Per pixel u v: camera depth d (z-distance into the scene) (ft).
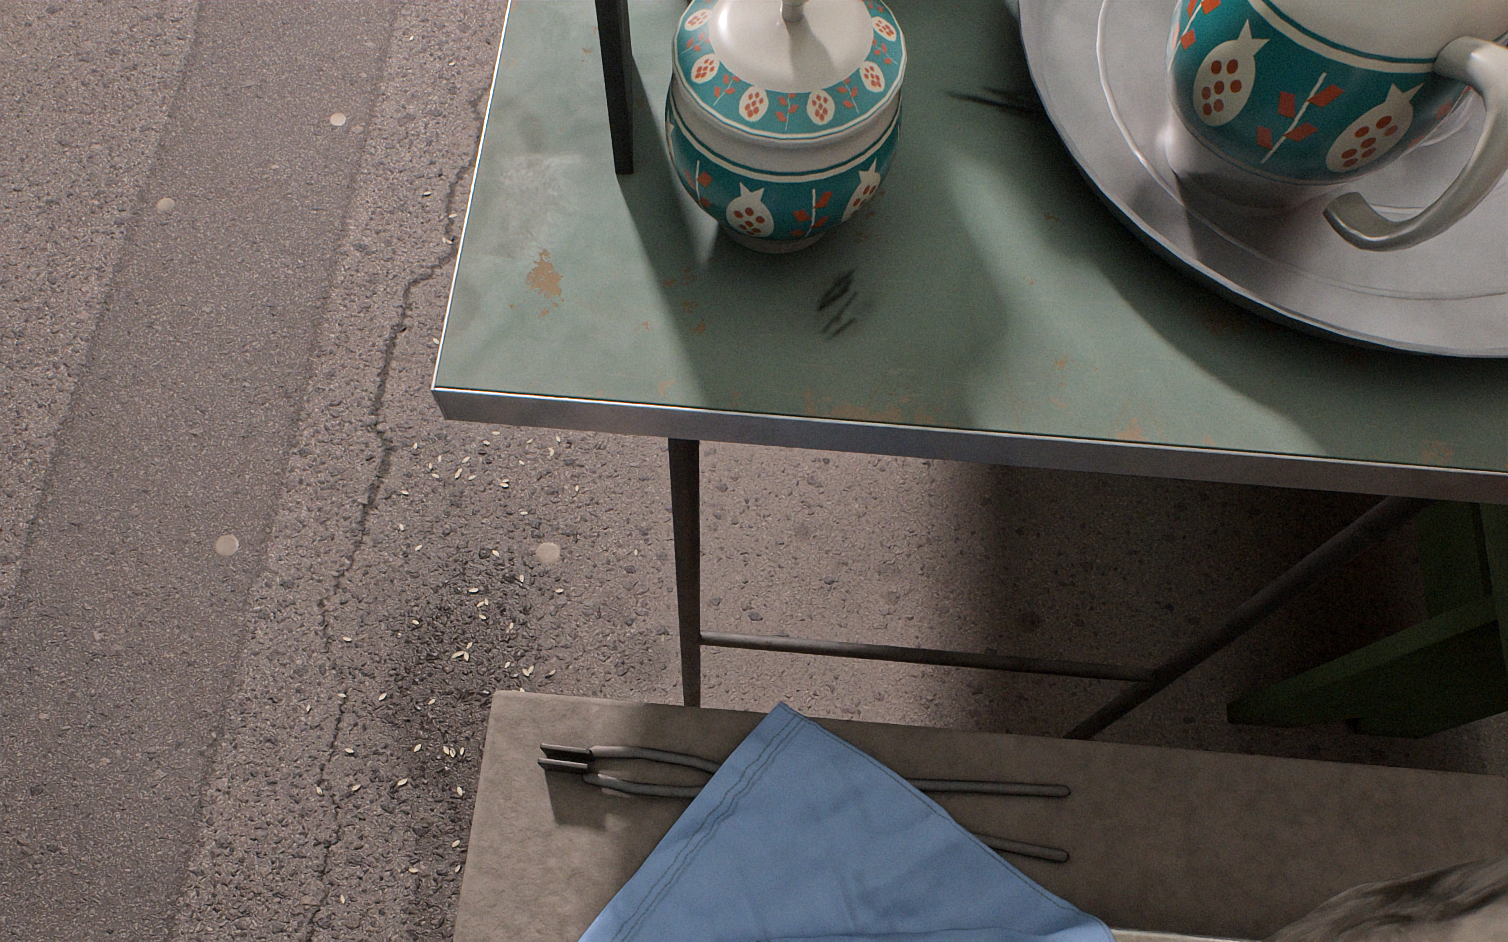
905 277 1.231
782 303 1.219
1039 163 1.285
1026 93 1.320
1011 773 1.576
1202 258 1.229
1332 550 1.929
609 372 1.189
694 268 1.235
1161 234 1.240
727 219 1.131
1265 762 1.582
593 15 1.360
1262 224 1.245
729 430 1.211
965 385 1.185
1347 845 1.543
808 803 1.529
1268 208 1.227
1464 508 2.918
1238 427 1.168
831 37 1.005
